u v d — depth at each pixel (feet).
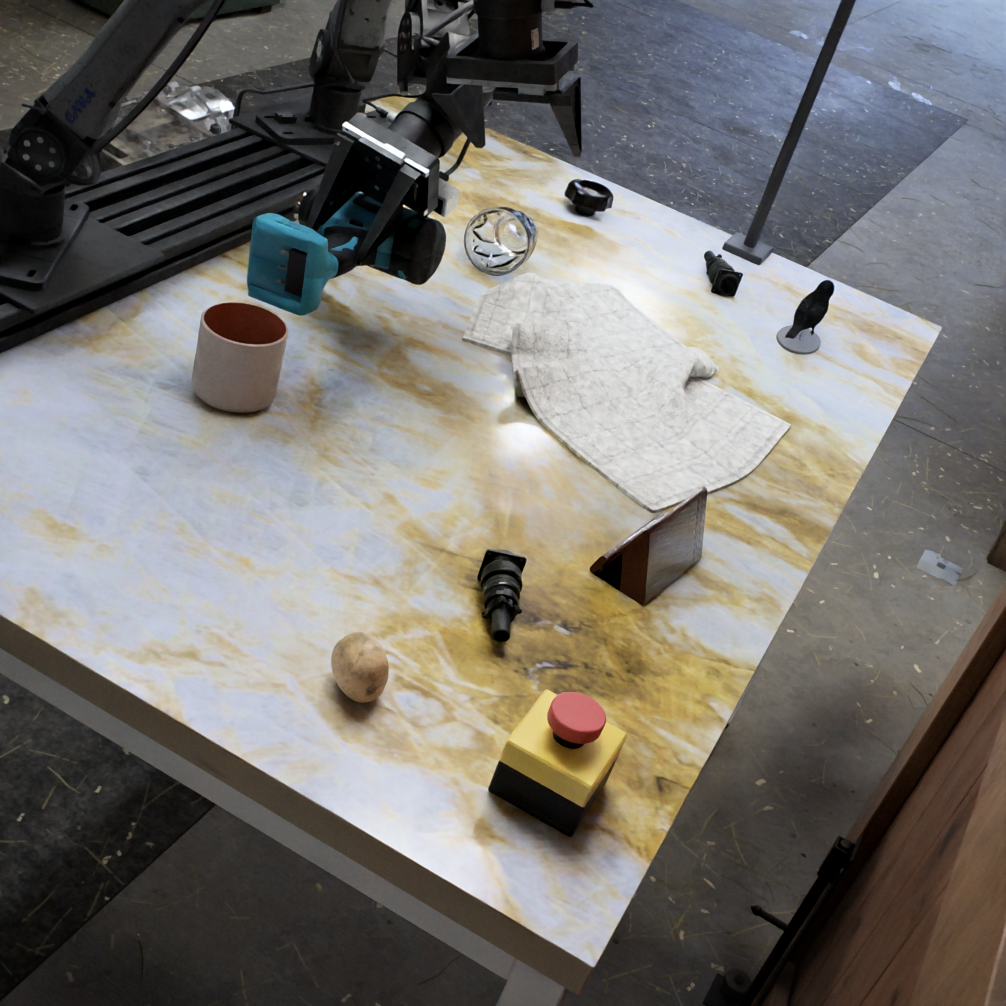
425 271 4.450
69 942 5.436
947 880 3.100
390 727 3.181
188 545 3.525
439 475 4.100
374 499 3.910
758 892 6.635
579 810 2.992
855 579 9.186
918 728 4.985
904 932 3.296
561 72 3.781
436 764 3.124
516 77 3.764
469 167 6.238
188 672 3.153
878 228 15.310
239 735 3.036
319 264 4.048
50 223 4.187
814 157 16.888
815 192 15.766
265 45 14.867
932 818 3.905
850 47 22.506
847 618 8.778
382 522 3.830
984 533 10.185
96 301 4.322
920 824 4.092
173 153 5.178
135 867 5.806
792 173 16.122
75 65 3.880
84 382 4.004
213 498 3.714
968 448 11.301
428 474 4.089
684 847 6.749
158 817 6.051
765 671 8.091
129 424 3.892
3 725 6.242
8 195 4.102
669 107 16.989
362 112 6.195
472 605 3.633
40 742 6.218
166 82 3.838
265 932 5.714
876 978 3.333
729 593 3.998
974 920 2.178
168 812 6.088
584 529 4.070
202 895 5.780
